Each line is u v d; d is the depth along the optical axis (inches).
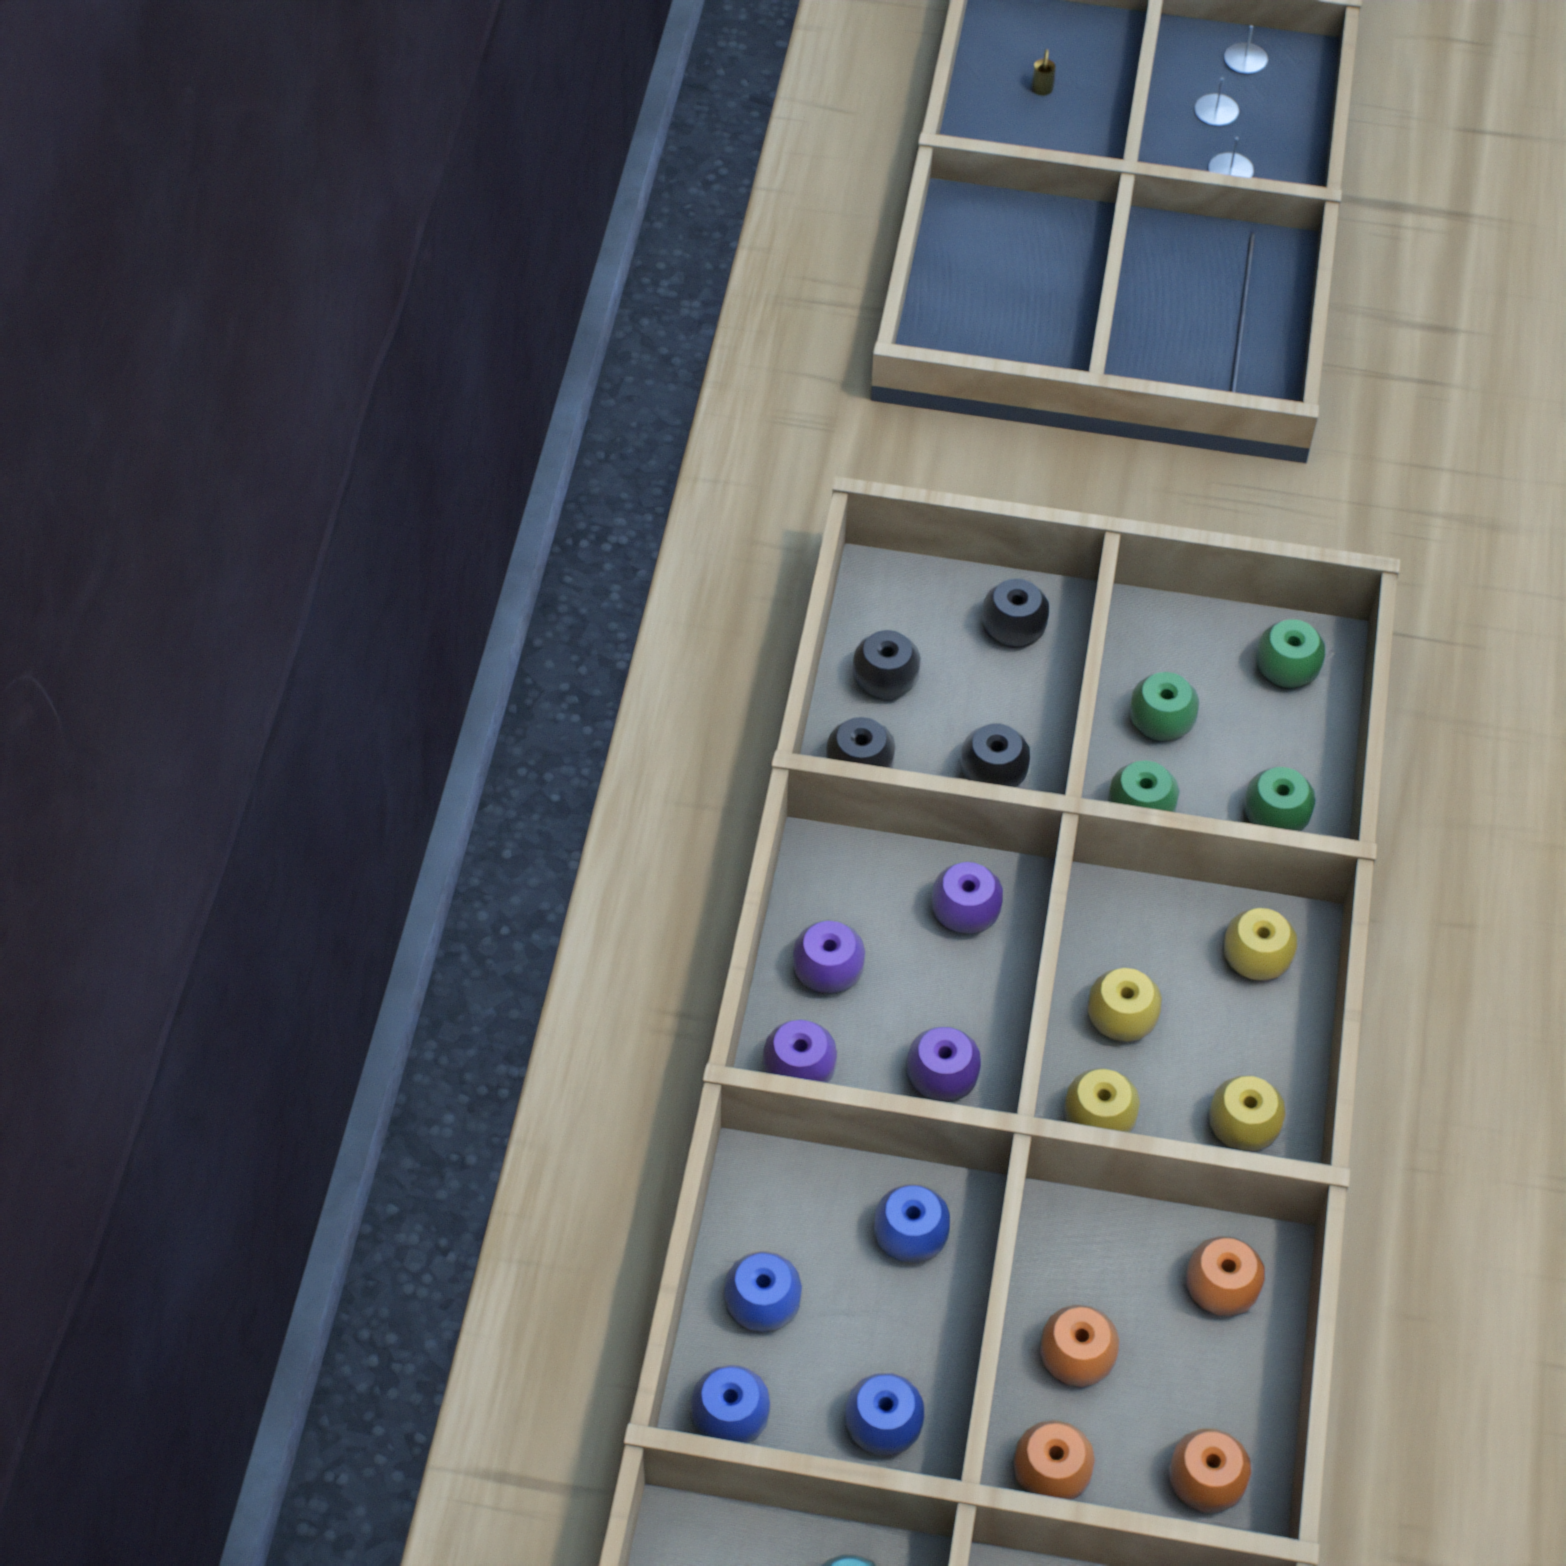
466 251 58.49
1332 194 31.95
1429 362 31.61
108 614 39.83
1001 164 32.33
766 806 27.23
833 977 26.69
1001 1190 25.98
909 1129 25.71
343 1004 57.68
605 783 28.53
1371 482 30.70
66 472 37.32
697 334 72.85
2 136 33.48
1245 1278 25.04
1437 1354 25.45
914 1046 26.29
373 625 55.31
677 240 74.56
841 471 30.68
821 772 27.39
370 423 52.75
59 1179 41.76
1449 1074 26.94
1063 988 27.09
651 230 74.73
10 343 34.73
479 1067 61.71
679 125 76.77
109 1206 44.30
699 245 74.47
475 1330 25.45
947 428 31.02
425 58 52.91
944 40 33.22
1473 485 30.70
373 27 49.04
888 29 34.28
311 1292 57.71
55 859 39.32
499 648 66.21
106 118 36.70
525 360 65.86
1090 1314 24.84
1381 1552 24.49
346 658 53.52
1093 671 28.12
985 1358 24.32
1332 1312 24.58
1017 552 29.52
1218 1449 24.22
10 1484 41.78
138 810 42.54
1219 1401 24.94
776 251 32.35
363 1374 57.98
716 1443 23.84
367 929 58.76
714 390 31.25
